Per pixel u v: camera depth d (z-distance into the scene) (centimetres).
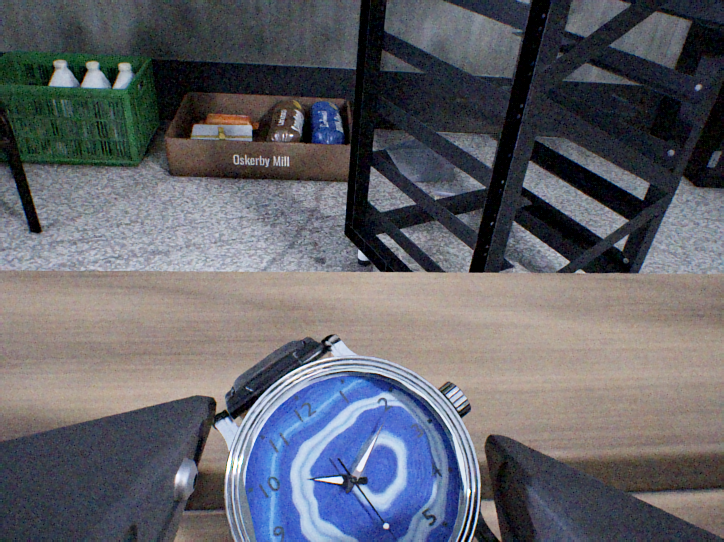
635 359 24.1
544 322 25.6
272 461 9.3
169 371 21.8
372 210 142.4
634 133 123.0
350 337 24.0
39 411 19.9
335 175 190.2
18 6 195.4
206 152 182.6
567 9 79.3
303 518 9.0
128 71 193.6
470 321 25.3
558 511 7.6
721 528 18.1
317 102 211.7
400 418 9.7
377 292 26.5
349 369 9.7
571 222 144.1
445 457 9.4
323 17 203.9
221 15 201.4
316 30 206.4
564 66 84.7
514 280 28.0
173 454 7.8
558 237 149.4
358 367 9.7
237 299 25.4
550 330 25.2
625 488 21.5
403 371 9.8
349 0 201.1
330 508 9.0
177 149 181.4
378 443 9.5
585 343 24.7
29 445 7.1
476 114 228.5
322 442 9.4
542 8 81.7
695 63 209.8
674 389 22.9
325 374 9.7
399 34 208.9
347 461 9.3
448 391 9.8
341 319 24.8
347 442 9.5
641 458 20.5
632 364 23.9
